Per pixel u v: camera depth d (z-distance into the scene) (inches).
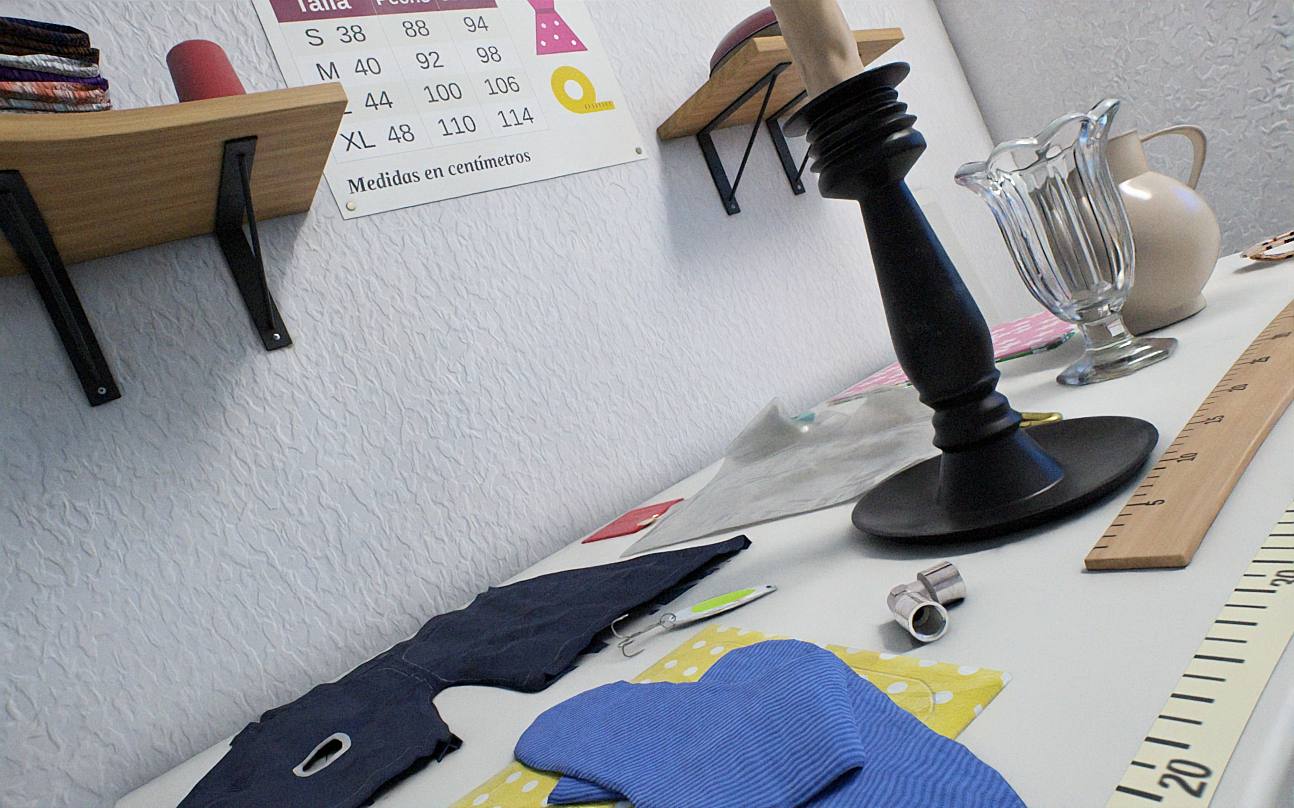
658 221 37.33
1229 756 6.67
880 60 50.59
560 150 34.75
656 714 11.46
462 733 15.24
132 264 24.49
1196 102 46.52
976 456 15.15
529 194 33.46
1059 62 51.22
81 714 21.72
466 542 29.07
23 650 21.29
